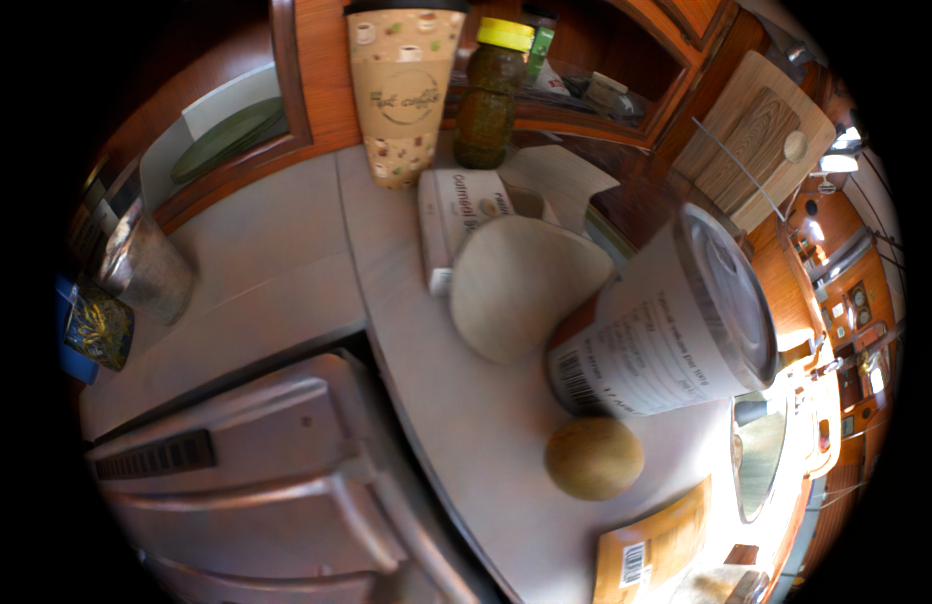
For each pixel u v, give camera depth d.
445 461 0.111
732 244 0.071
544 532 0.098
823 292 0.592
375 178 0.179
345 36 0.100
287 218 0.157
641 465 0.083
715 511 0.103
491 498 0.105
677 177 0.327
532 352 0.147
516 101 0.266
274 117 0.172
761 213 0.241
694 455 0.130
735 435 0.213
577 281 0.150
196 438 0.052
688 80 0.236
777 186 0.182
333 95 0.149
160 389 0.066
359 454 0.064
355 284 0.145
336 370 0.086
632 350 0.076
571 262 0.148
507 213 0.150
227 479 0.054
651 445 0.131
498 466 0.114
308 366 0.084
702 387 0.054
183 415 0.051
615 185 0.210
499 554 0.089
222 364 0.099
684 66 0.193
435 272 0.125
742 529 0.084
